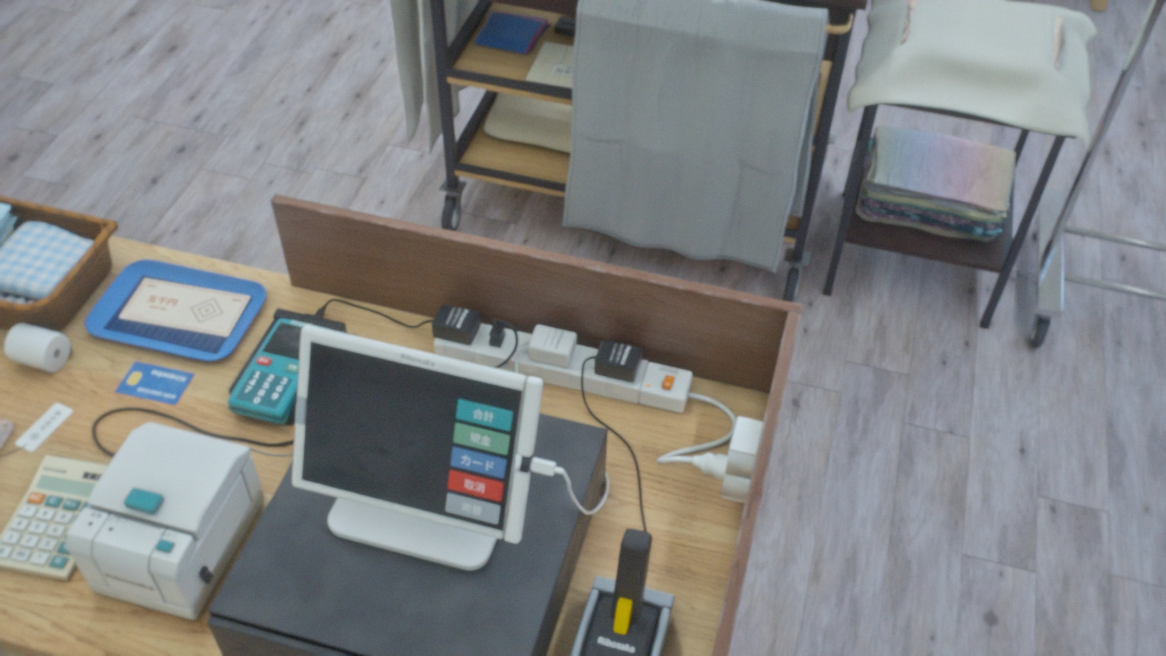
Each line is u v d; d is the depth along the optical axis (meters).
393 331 1.557
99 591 1.269
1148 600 2.324
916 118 3.381
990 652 2.239
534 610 1.170
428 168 3.178
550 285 1.461
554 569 1.202
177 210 3.039
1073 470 2.537
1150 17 2.349
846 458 2.545
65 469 1.372
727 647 1.082
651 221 2.690
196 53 3.518
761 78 2.352
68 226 1.615
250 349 1.529
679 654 1.249
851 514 2.446
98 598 1.278
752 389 1.499
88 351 1.520
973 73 2.399
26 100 3.341
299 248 1.544
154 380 1.489
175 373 1.497
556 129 2.943
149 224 3.000
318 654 1.140
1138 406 2.664
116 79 3.419
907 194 2.701
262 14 3.669
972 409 2.647
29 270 1.545
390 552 1.212
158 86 3.401
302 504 1.249
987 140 3.319
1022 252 3.005
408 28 2.741
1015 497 2.485
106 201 3.056
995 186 2.702
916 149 2.787
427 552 1.198
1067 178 3.212
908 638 2.255
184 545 1.198
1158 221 3.099
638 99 2.464
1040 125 2.349
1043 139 3.328
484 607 1.171
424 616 1.163
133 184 3.105
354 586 1.184
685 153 2.529
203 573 1.235
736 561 1.145
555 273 1.443
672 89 2.417
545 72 2.676
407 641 1.144
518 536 1.156
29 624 1.255
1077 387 2.699
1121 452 2.574
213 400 1.470
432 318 1.574
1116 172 3.235
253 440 1.423
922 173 2.726
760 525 2.422
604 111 2.499
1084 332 2.818
